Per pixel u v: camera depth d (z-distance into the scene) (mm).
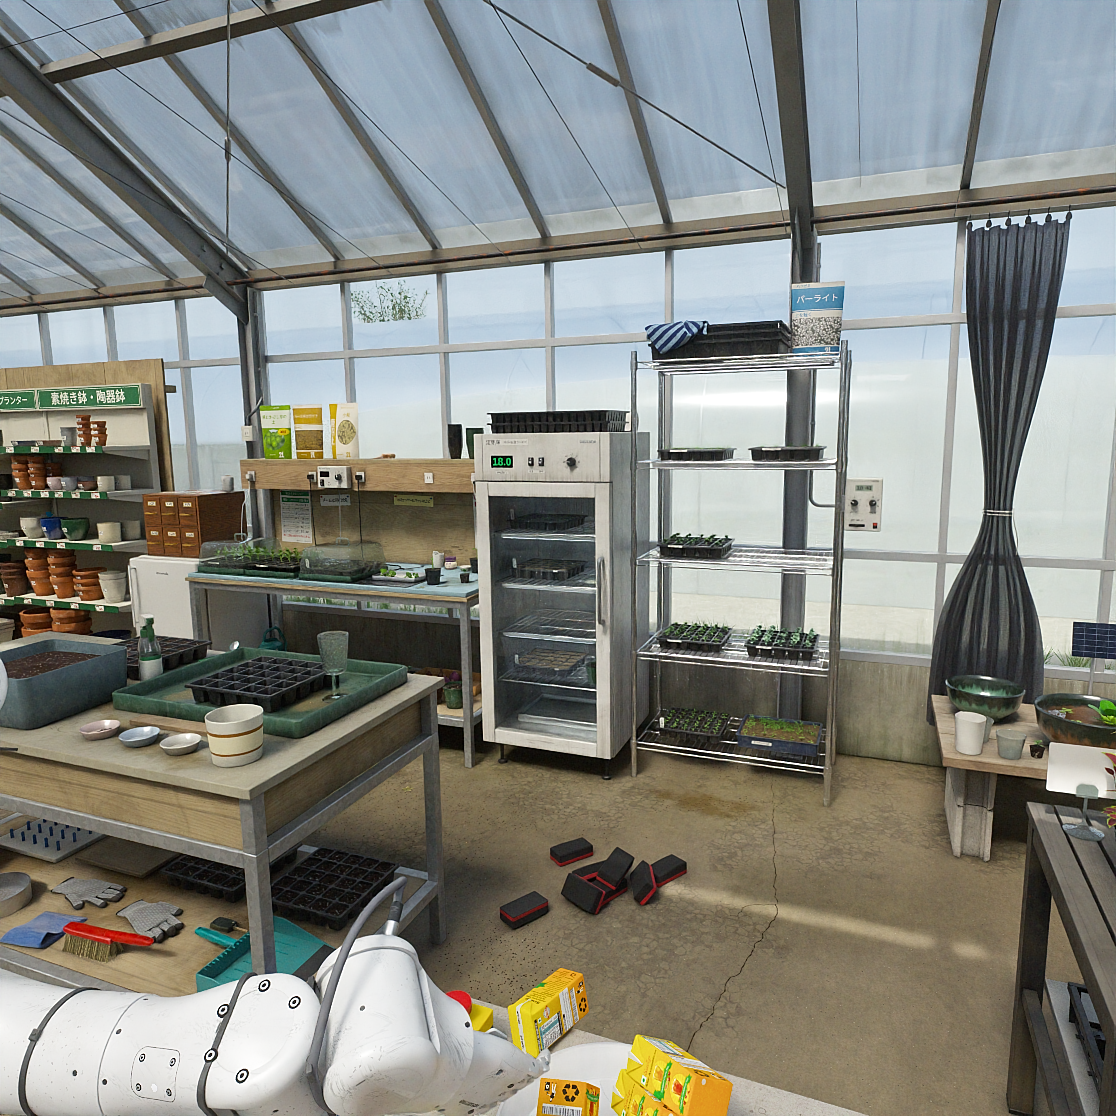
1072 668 3246
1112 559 3117
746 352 3035
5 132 3735
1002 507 3047
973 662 3177
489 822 3030
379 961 579
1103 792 1507
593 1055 940
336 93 3204
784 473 3434
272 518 4492
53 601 4734
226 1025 537
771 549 3478
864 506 2930
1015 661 3125
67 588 4789
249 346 4470
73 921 2103
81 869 2370
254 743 1661
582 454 3130
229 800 1602
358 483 3984
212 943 2015
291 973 1893
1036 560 3213
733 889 2567
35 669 1994
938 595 3372
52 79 3291
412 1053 531
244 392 4488
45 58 3298
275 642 4343
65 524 4646
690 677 3833
